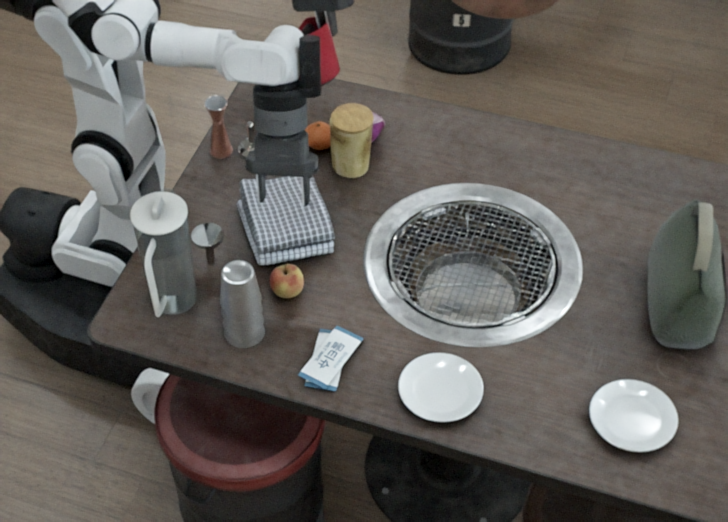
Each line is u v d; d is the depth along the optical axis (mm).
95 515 2732
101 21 1915
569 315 2107
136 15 1936
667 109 3469
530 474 1920
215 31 1945
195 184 2362
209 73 3680
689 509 1855
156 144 2672
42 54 3785
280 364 2075
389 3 3850
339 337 2088
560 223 2241
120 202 2596
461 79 3599
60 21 2251
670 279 1980
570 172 2326
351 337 2088
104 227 2756
